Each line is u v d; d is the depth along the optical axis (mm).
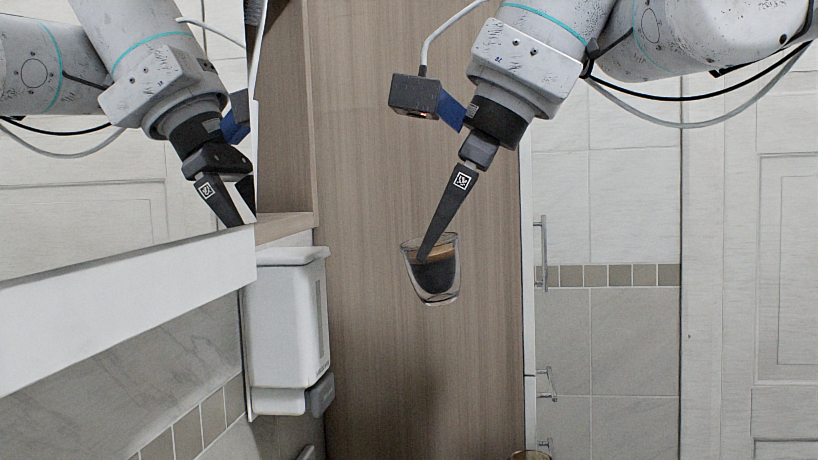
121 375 499
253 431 750
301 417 921
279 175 601
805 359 1425
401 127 948
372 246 976
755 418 1454
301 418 921
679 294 1345
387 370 994
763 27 441
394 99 581
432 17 923
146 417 531
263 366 708
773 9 439
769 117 1380
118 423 493
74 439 442
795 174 1389
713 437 1354
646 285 1354
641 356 1372
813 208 1388
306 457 886
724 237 1318
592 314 1380
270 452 800
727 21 438
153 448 540
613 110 1327
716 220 1305
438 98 590
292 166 598
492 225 942
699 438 1358
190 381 606
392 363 991
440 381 981
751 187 1401
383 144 956
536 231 1380
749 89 1380
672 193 1325
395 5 930
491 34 536
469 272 955
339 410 1014
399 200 961
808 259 1401
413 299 974
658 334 1361
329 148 970
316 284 731
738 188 1406
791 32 445
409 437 1000
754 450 1470
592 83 626
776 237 1411
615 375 1386
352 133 962
